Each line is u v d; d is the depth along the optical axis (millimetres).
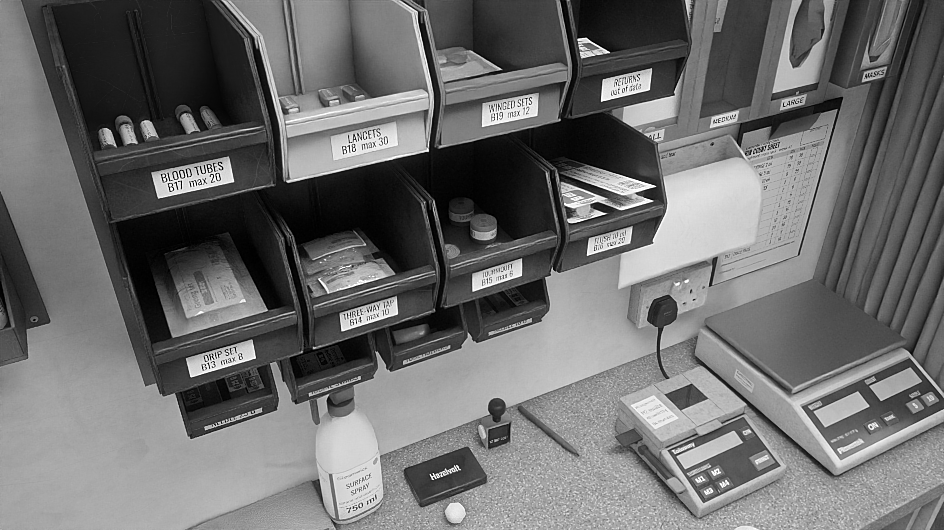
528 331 1263
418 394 1217
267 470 1150
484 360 1248
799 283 1452
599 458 1233
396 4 710
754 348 1297
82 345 916
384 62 777
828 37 1140
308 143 680
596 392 1357
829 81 1197
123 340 937
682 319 1441
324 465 1066
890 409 1245
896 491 1175
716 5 1002
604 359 1392
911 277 1334
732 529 1121
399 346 908
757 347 1299
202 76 794
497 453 1243
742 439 1197
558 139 1050
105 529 1066
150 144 613
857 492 1174
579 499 1167
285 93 844
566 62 754
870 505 1154
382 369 1156
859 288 1432
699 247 1180
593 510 1150
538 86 749
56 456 974
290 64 830
